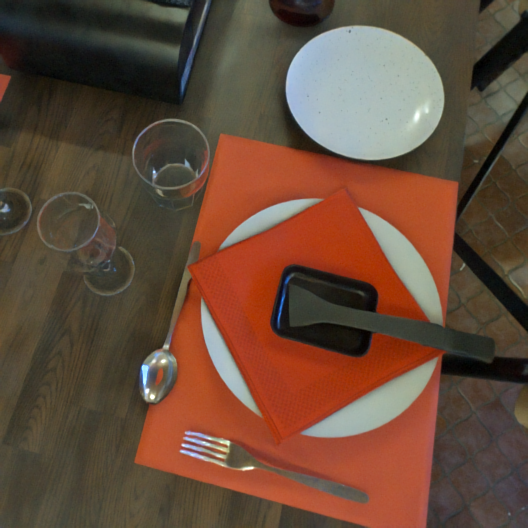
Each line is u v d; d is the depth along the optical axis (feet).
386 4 2.051
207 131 1.886
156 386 1.600
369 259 1.655
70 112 1.924
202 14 1.934
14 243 1.763
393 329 1.524
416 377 1.521
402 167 1.822
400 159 1.832
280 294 1.628
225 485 1.507
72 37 1.681
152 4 1.642
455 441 3.864
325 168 1.826
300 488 1.500
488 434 3.874
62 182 1.833
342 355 1.584
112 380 1.611
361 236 1.657
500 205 4.459
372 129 1.839
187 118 1.905
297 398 1.512
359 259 1.665
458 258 4.317
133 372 1.617
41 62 1.827
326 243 1.685
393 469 1.511
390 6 2.047
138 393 1.596
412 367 1.522
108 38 1.657
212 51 1.998
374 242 1.641
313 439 1.542
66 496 1.508
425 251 1.720
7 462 1.541
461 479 3.781
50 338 1.657
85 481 1.520
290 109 1.825
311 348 1.591
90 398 1.595
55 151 1.873
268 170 1.829
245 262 1.649
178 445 1.545
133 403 1.587
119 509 1.494
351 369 1.567
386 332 1.526
